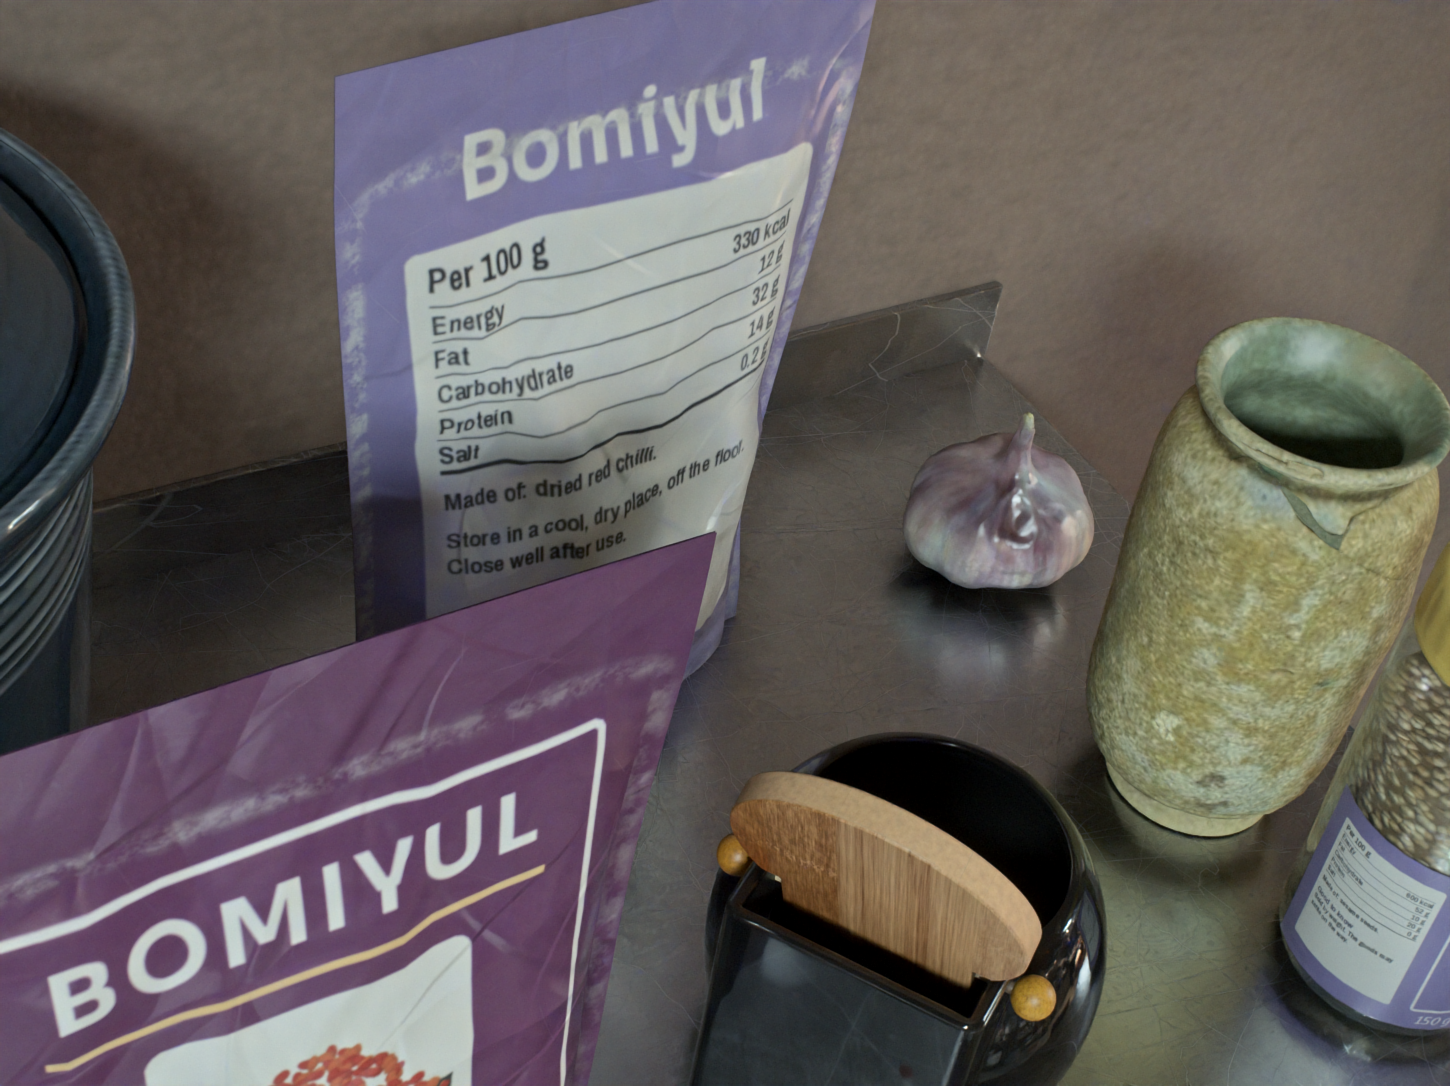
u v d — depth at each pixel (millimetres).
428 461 532
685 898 594
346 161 472
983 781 566
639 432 557
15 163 452
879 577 701
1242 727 589
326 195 608
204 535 658
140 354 609
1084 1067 571
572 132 509
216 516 656
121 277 426
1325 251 876
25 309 408
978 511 677
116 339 411
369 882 366
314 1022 374
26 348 402
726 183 539
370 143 473
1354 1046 588
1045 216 773
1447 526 1080
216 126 576
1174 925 610
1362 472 540
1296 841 640
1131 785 640
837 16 539
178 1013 358
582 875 402
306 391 649
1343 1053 586
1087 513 691
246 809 348
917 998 476
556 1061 425
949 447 697
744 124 537
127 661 630
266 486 659
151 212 582
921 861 440
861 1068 496
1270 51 779
